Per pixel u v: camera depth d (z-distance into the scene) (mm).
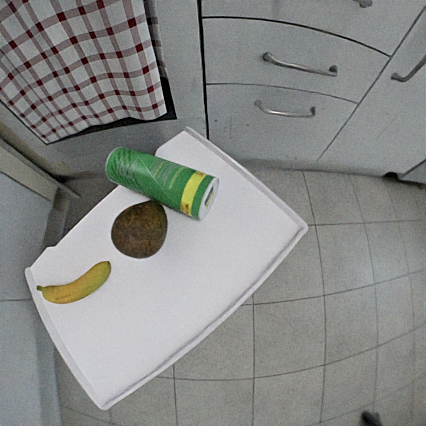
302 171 758
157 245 204
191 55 232
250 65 280
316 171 759
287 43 225
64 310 217
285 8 164
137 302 227
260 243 254
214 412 426
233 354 512
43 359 415
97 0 94
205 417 418
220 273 241
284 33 207
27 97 187
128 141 435
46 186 523
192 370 492
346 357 472
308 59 248
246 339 530
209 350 519
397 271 574
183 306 225
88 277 211
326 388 433
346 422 356
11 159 352
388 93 266
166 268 244
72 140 392
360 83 268
